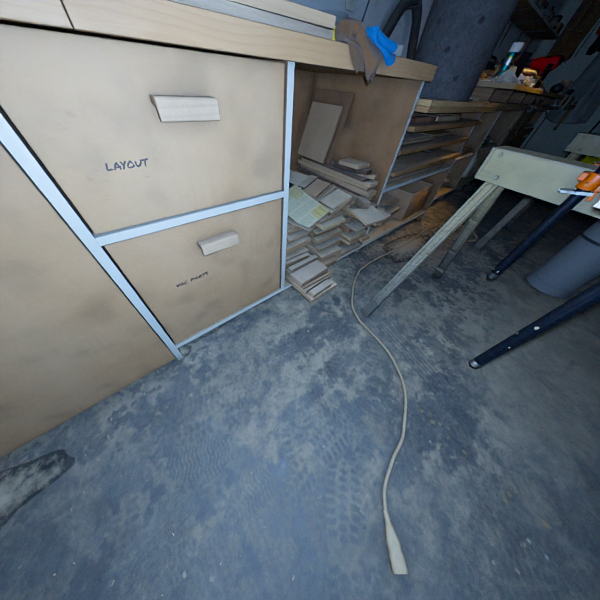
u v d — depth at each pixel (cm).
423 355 88.5
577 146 118.6
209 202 51.6
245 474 58.4
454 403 75.6
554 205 229.3
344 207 104.2
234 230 61.4
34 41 25.7
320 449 63.5
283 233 75.2
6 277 36.1
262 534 51.0
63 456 58.5
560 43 214.4
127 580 45.2
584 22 202.8
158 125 37.4
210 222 55.0
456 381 81.5
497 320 105.2
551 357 92.1
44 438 60.9
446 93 94.4
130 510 52.3
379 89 86.2
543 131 310.8
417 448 65.4
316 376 79.1
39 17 24.0
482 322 103.6
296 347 87.1
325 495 56.6
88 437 61.8
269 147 53.2
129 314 55.2
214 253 61.6
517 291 122.2
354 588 46.5
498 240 164.3
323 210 96.0
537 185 58.4
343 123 100.0
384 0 115.4
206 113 38.5
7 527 49.1
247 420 67.6
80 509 51.8
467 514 55.9
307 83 105.0
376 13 116.8
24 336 42.9
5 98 26.6
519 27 221.9
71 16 25.2
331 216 98.1
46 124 29.8
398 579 47.7
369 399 74.6
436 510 56.0
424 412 72.8
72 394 58.4
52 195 33.7
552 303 117.0
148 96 34.5
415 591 46.7
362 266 128.9
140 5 27.8
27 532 48.8
